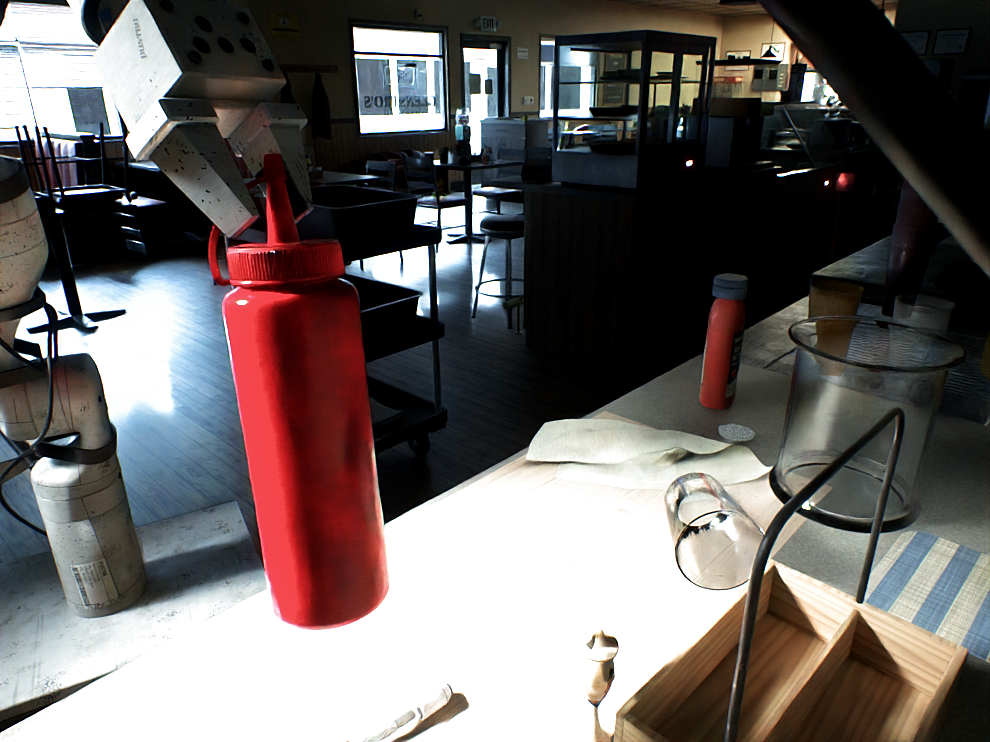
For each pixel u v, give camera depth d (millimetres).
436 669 584
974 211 65
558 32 11348
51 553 982
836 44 69
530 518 791
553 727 530
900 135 68
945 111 66
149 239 6380
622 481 862
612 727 530
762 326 1431
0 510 2447
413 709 530
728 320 1001
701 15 14359
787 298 4864
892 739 510
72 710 548
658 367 3666
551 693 560
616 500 824
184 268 5856
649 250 3688
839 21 69
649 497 830
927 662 539
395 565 714
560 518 790
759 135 4318
